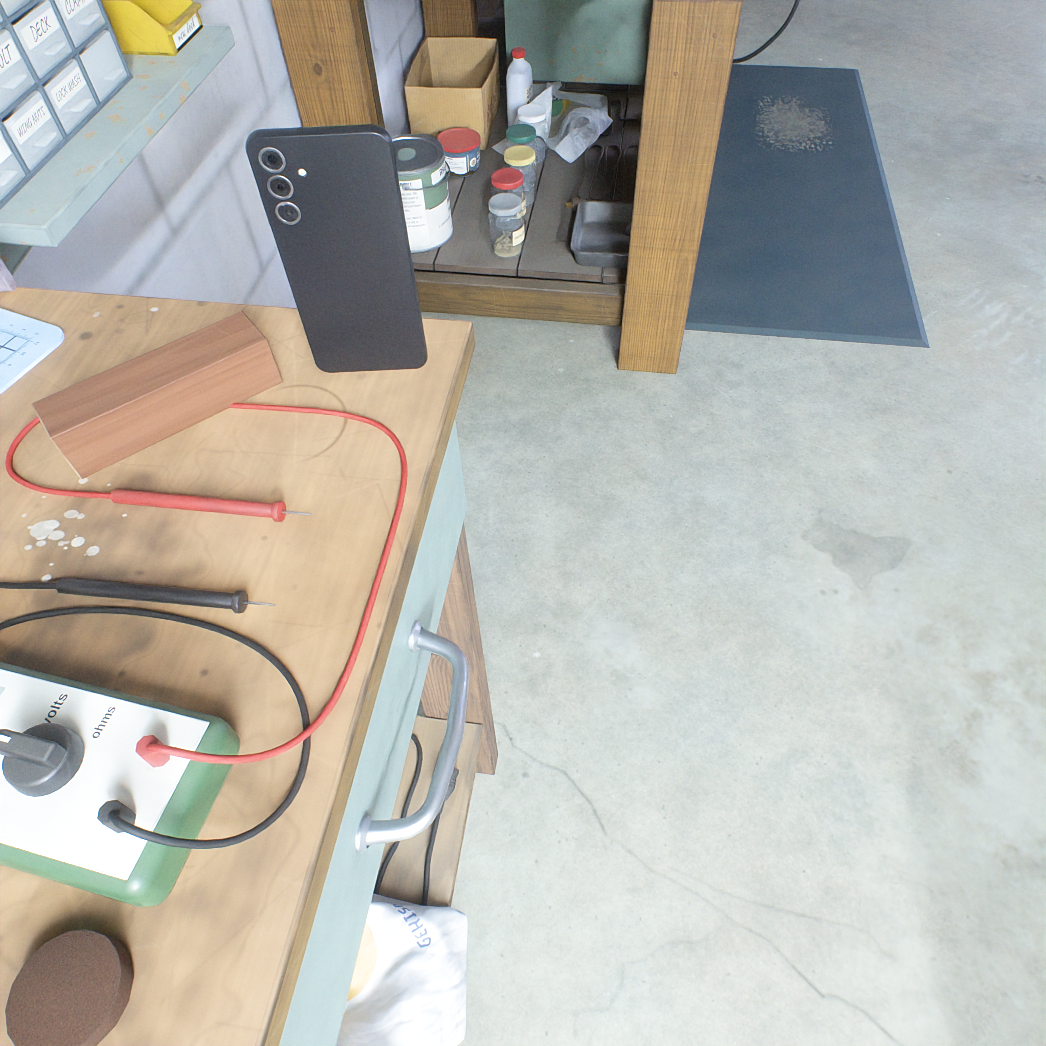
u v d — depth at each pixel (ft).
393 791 1.637
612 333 6.212
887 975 3.471
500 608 4.680
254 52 4.233
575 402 5.743
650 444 5.468
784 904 3.657
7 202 2.091
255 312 1.880
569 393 5.803
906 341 6.042
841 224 7.017
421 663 1.779
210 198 3.948
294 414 1.663
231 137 4.088
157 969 1.030
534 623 4.611
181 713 1.144
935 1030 3.343
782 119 8.232
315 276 1.525
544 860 3.801
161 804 1.054
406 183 5.361
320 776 1.183
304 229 1.440
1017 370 5.839
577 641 4.531
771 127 8.133
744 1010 3.403
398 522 1.470
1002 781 3.981
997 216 7.087
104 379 1.556
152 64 2.604
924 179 7.499
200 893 1.086
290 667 1.296
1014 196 7.281
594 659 4.458
